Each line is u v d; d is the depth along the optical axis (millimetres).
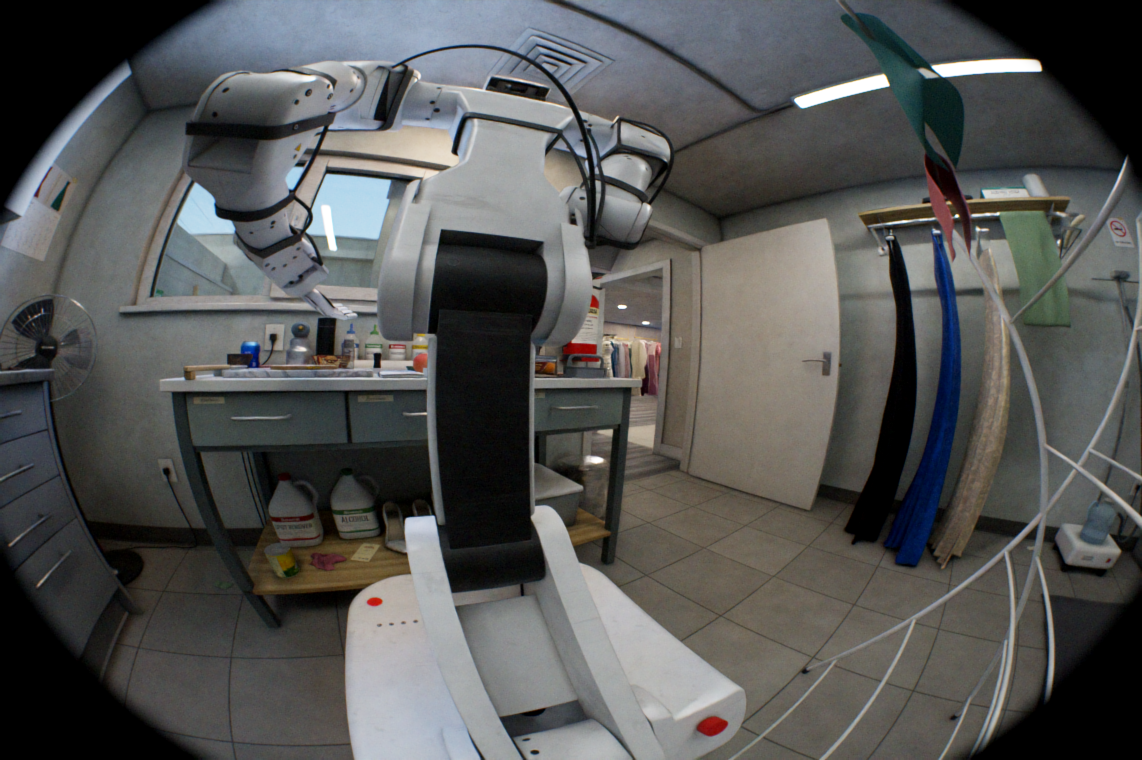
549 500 1046
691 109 975
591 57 666
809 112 806
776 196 1703
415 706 200
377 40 409
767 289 1714
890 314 1361
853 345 1556
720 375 2024
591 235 355
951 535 717
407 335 326
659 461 2577
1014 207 545
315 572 623
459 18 382
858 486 1493
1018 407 797
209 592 472
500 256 332
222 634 334
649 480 2114
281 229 302
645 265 2869
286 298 933
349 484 881
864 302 1475
